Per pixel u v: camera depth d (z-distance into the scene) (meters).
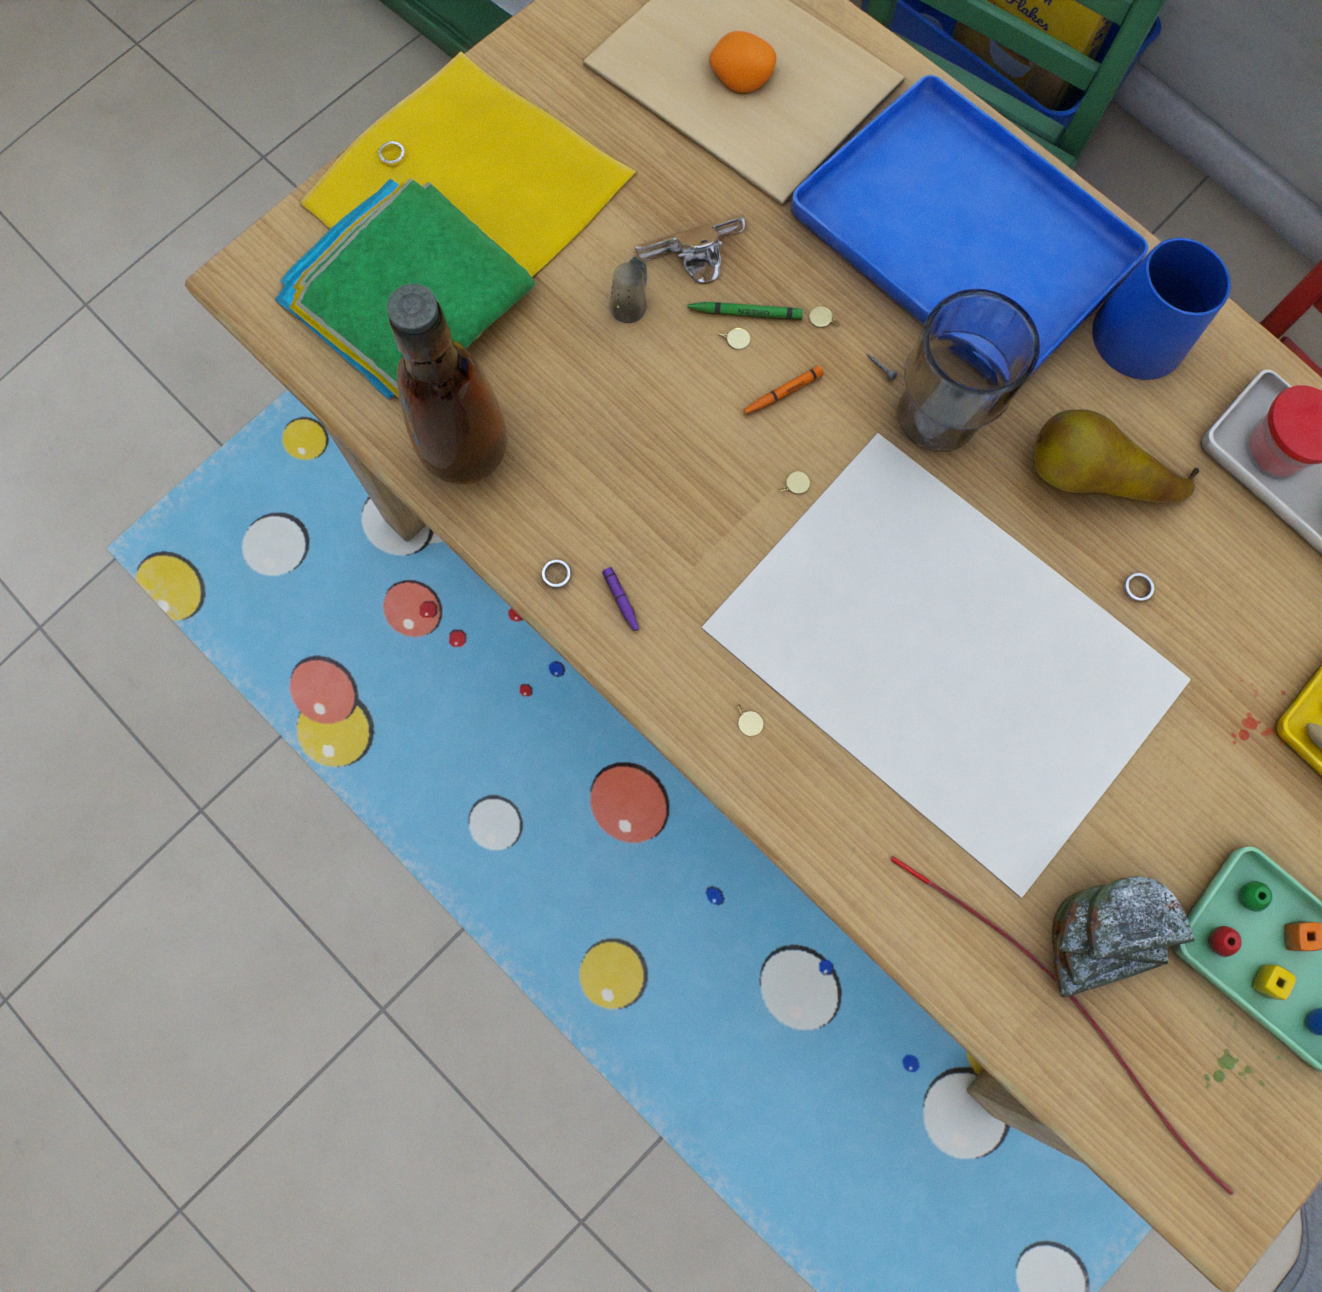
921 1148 1.256
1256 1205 0.726
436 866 1.331
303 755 1.364
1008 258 0.899
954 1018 0.758
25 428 1.471
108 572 1.422
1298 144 1.431
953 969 0.766
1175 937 0.731
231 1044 1.282
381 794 1.352
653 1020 1.290
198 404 1.479
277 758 1.364
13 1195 1.234
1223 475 0.857
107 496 1.447
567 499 0.850
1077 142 1.205
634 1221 1.237
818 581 0.833
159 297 1.519
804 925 1.316
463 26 1.550
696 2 0.957
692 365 0.878
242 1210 1.236
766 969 1.304
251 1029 1.286
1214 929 0.765
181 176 1.568
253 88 1.605
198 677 1.388
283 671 1.389
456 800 1.351
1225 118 1.492
